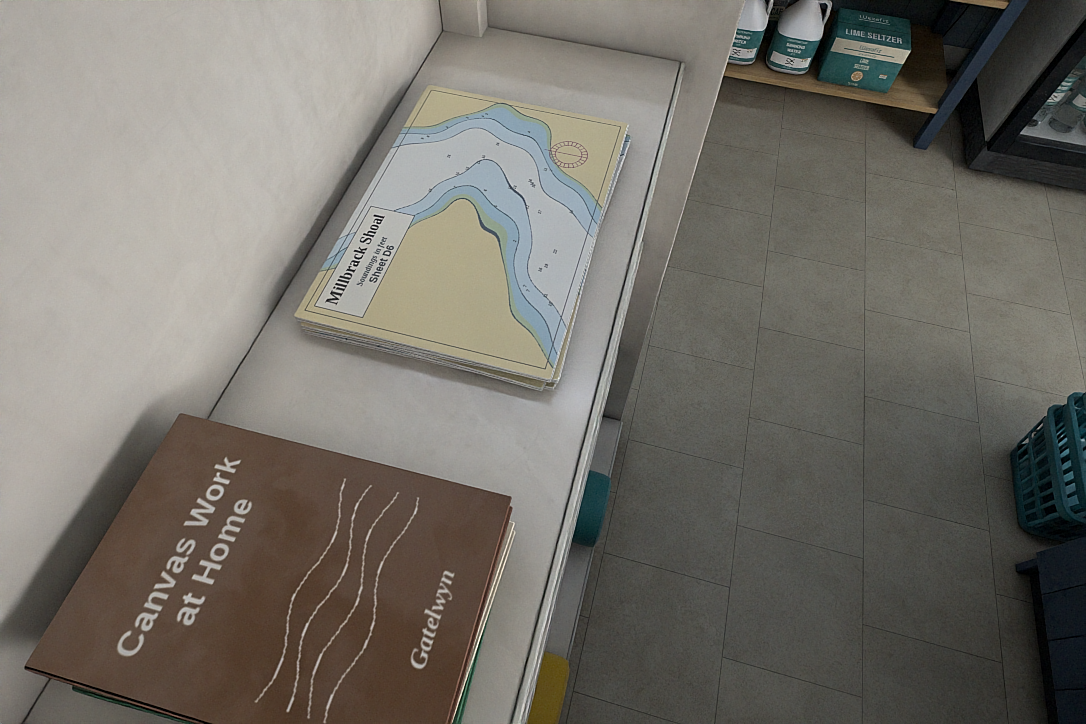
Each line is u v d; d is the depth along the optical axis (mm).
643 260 996
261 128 443
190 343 424
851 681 1345
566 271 511
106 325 352
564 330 481
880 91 2123
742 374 1732
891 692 1336
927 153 2211
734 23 647
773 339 1794
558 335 479
